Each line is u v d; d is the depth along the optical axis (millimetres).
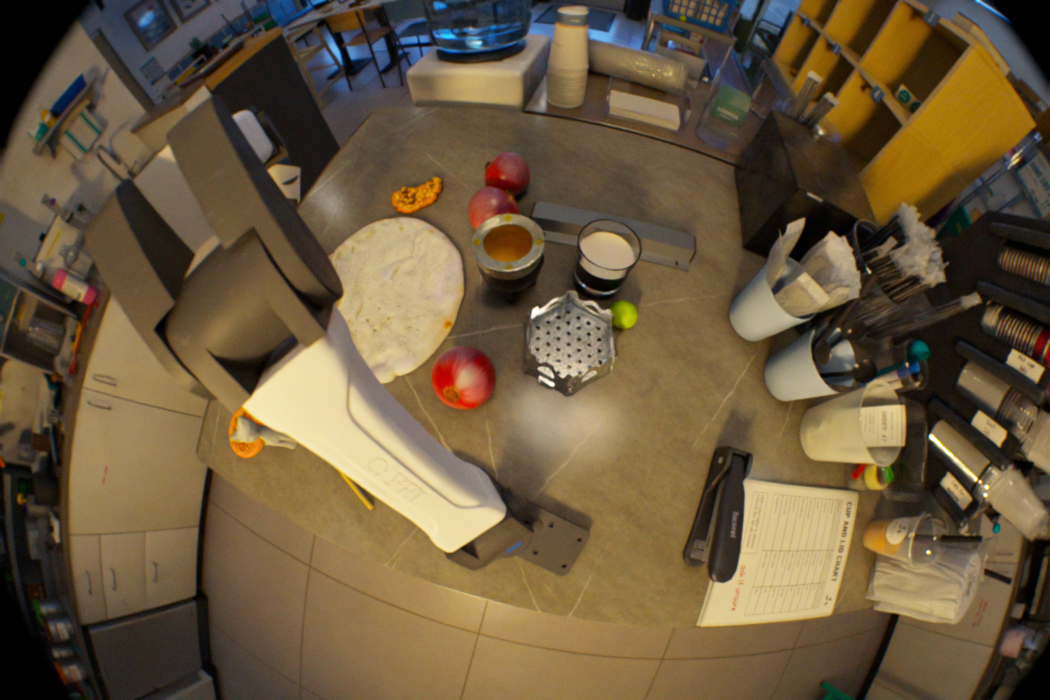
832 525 381
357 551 370
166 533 789
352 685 938
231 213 88
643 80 647
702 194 549
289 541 1132
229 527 1114
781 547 376
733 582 363
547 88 602
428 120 596
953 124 217
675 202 538
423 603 1102
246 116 159
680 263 497
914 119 284
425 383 438
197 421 1033
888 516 381
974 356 249
